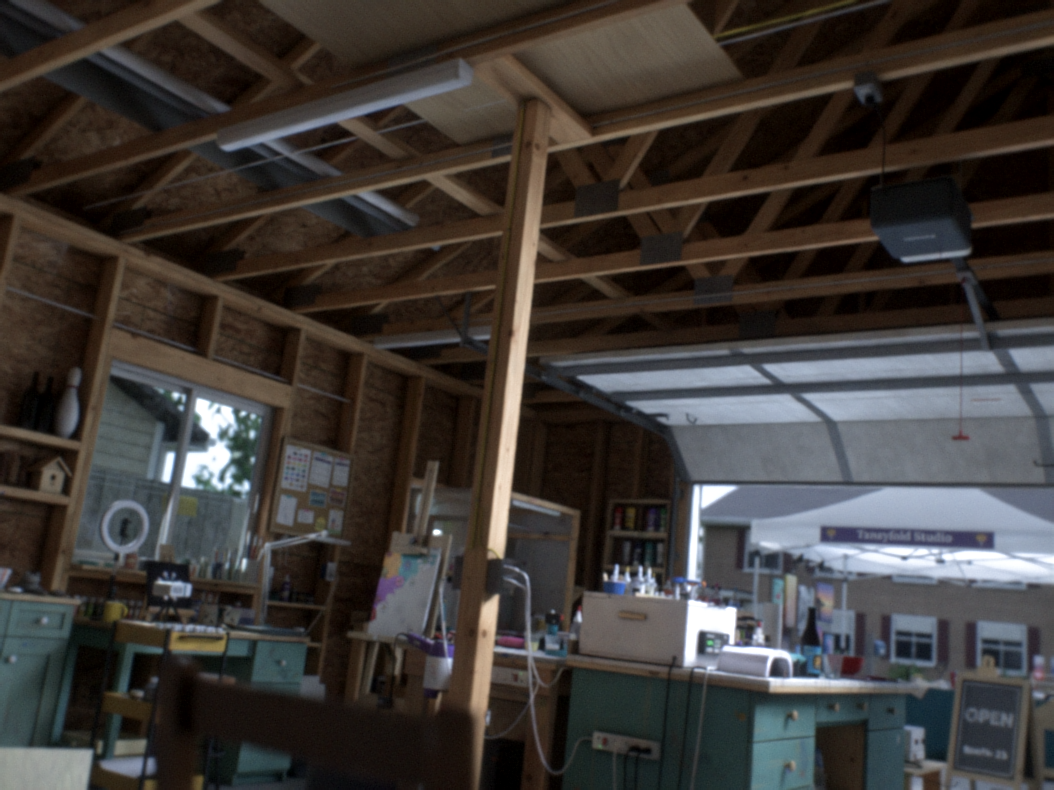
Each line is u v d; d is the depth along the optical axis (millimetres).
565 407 8385
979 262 4531
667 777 3131
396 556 5925
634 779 3190
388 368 7120
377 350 6850
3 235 4821
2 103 4599
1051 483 6042
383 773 874
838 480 6765
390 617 5770
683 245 4722
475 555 3054
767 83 3245
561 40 3183
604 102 3531
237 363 5926
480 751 2966
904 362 5096
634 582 7418
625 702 3272
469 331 6148
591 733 3314
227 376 5801
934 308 5206
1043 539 8239
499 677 3509
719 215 7059
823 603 10835
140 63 3640
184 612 5052
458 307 7106
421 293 5626
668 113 3440
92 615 5142
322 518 6349
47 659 4420
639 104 3520
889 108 6535
